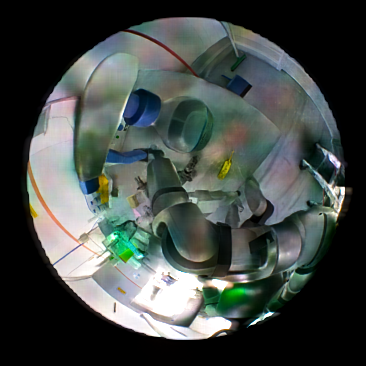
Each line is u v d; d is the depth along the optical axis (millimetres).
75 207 503
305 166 502
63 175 299
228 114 176
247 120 163
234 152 198
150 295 3460
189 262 53
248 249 57
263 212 331
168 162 133
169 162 134
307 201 575
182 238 65
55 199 242
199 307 2328
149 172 121
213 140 209
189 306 2328
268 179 844
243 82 612
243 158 193
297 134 523
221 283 1884
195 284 2600
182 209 86
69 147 279
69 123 197
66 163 299
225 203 148
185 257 55
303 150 528
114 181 452
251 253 53
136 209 424
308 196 574
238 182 212
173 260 53
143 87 229
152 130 264
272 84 446
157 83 208
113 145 283
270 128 145
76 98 95
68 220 418
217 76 699
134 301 1549
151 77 206
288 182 727
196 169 246
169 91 206
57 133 141
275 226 61
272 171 802
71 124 215
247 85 609
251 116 156
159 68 395
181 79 182
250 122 162
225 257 54
